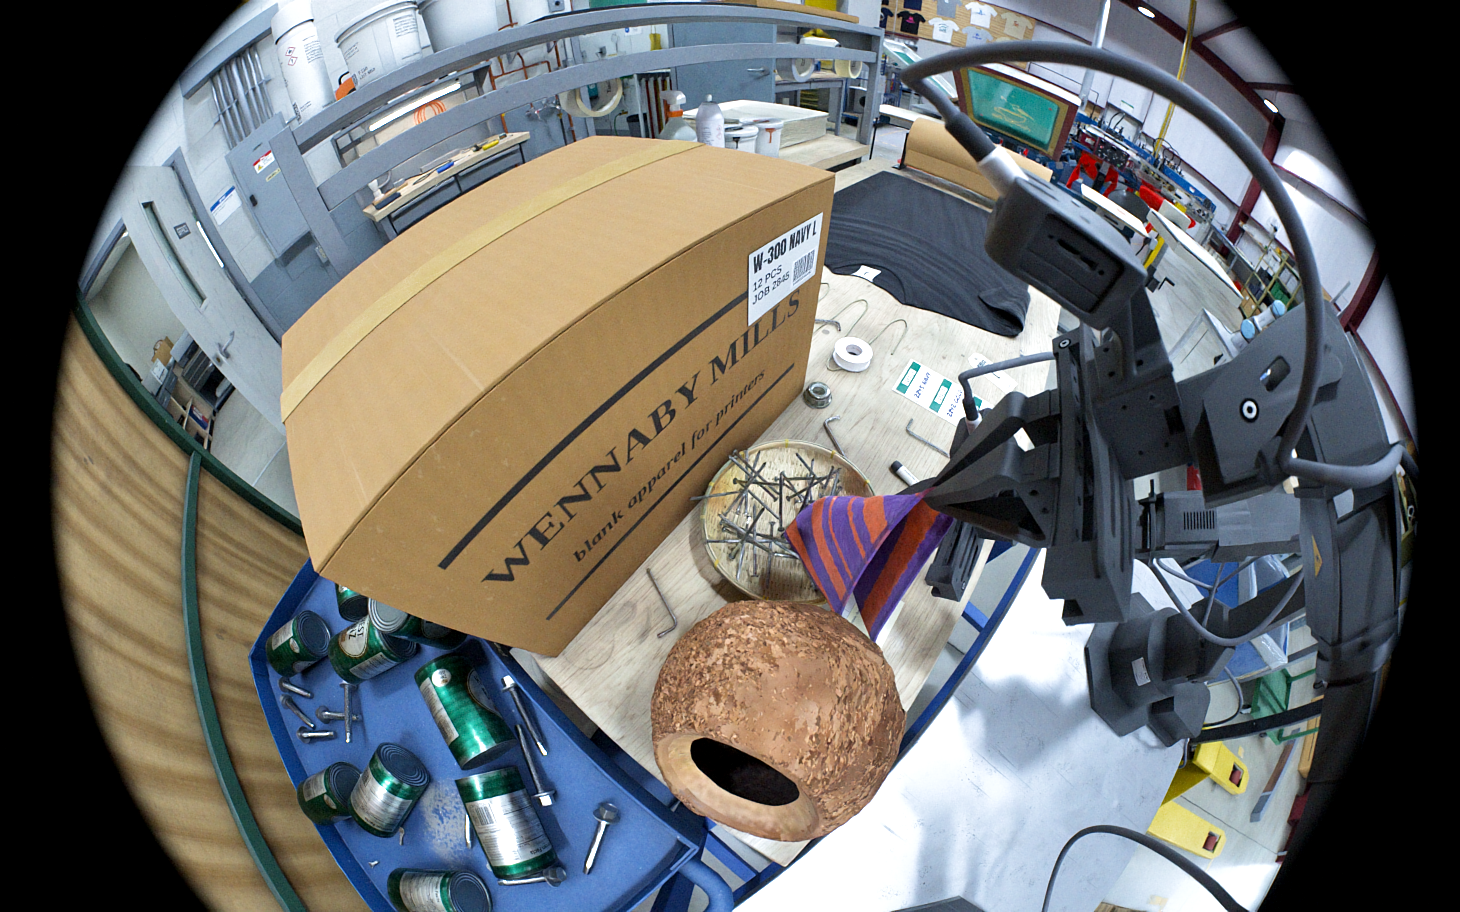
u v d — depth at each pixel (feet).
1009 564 4.178
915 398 1.796
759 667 0.719
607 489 0.990
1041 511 0.466
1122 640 1.162
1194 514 0.501
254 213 2.429
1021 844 0.885
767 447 1.566
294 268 3.906
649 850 0.955
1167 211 3.201
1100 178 6.964
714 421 1.269
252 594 1.420
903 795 1.075
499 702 1.194
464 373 0.566
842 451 1.641
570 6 3.813
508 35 0.856
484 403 0.560
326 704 1.073
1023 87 2.481
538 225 0.827
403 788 0.835
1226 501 0.244
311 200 0.726
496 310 0.647
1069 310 0.282
